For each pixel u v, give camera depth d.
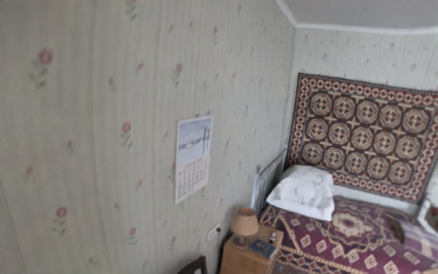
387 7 1.506
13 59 0.382
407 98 1.985
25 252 0.462
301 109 2.690
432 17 1.590
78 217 0.597
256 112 1.814
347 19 1.987
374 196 2.343
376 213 2.017
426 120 1.913
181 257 1.203
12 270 0.445
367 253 1.488
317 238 1.711
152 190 0.887
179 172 1.023
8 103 0.390
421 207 2.020
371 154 2.298
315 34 2.435
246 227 1.465
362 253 1.502
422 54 1.852
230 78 1.294
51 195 0.512
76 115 0.549
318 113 2.583
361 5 1.573
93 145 0.614
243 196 1.969
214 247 1.624
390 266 1.378
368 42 2.118
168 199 0.994
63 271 0.560
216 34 1.069
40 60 0.431
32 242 0.474
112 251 0.736
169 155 0.943
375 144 2.257
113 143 0.679
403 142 2.074
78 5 0.473
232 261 1.570
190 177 1.115
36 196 0.475
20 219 0.444
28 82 0.418
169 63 0.829
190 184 1.128
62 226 0.549
